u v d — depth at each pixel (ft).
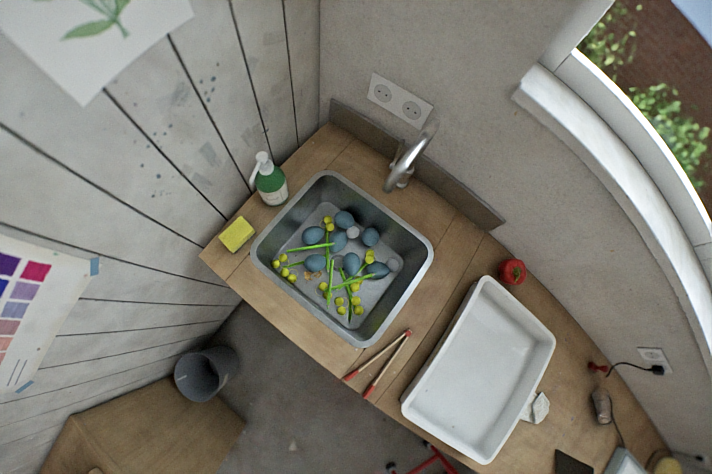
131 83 0.802
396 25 1.128
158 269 1.901
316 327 1.899
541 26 0.616
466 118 1.373
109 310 1.594
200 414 3.504
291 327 1.900
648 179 0.791
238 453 4.081
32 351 1.011
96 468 1.491
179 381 3.395
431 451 4.021
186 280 2.443
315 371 4.512
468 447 1.524
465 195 1.908
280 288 1.974
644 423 1.375
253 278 1.995
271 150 2.218
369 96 1.776
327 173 2.210
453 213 2.117
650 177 0.798
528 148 1.184
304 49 1.526
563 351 1.763
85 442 1.582
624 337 1.352
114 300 1.613
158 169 1.284
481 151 1.493
